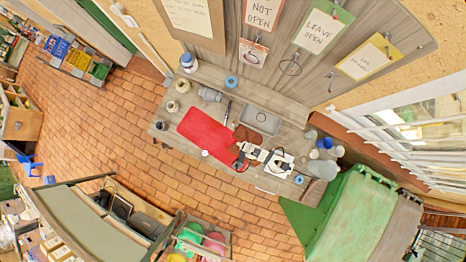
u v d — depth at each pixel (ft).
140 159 5.615
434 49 0.391
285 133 2.916
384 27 0.547
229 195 5.505
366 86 1.170
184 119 2.930
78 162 5.562
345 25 0.634
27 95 5.777
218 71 2.241
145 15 1.569
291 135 2.913
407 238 2.086
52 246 1.345
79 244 1.816
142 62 5.982
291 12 0.847
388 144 1.980
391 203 2.204
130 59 6.005
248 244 5.310
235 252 5.275
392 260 2.036
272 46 1.305
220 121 2.934
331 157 2.873
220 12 0.989
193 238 4.250
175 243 5.016
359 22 0.634
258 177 2.842
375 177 2.481
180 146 2.891
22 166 5.441
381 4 0.446
